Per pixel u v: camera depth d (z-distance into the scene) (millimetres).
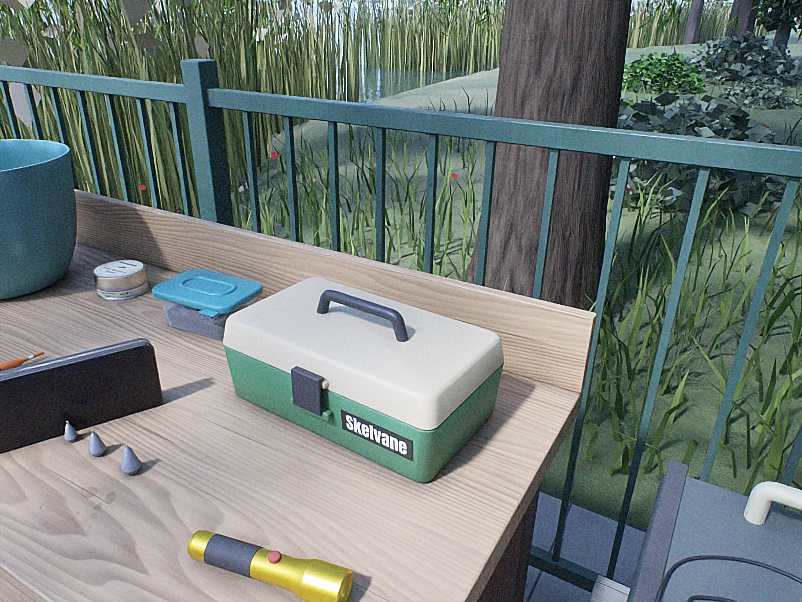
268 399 794
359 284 992
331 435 747
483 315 893
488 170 1141
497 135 1099
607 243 1078
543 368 875
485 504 666
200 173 1502
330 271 1014
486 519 646
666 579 633
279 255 1060
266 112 1347
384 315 739
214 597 556
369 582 573
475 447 752
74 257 1290
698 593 628
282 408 784
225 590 563
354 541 617
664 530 699
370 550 607
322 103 1264
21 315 1049
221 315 999
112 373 763
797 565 662
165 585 567
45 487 679
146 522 635
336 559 596
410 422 653
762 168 912
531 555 1432
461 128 1129
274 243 1056
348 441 731
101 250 1329
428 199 1229
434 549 609
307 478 698
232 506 657
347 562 593
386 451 697
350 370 688
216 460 723
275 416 802
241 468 711
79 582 569
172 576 576
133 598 555
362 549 608
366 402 682
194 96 1418
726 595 626
